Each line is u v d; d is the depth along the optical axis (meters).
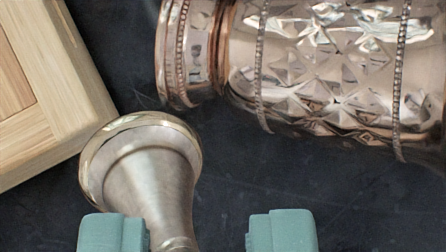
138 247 0.206
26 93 0.472
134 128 0.244
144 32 0.538
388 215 0.521
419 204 0.520
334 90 0.457
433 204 0.519
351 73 0.453
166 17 0.478
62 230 0.539
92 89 0.484
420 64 0.442
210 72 0.486
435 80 0.439
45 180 0.541
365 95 0.453
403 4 0.451
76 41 0.502
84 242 0.208
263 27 0.464
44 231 0.540
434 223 0.519
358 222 0.523
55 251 0.539
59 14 0.499
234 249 0.529
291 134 0.483
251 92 0.472
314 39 0.457
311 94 0.460
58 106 0.468
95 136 0.245
